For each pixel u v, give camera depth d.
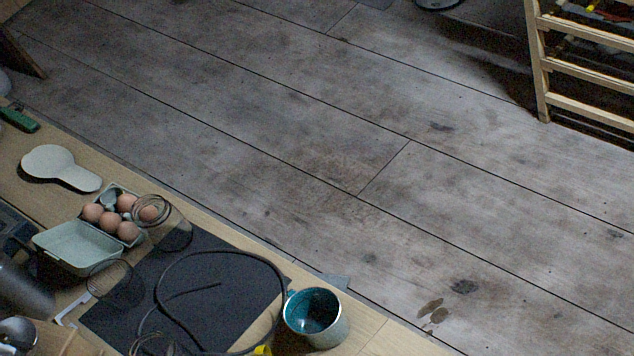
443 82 2.881
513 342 2.250
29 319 1.381
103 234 1.660
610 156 2.532
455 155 2.678
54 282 1.617
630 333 2.186
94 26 3.570
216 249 1.558
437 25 3.059
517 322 2.282
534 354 2.216
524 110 2.720
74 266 1.517
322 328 1.410
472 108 2.779
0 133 1.904
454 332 2.310
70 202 1.736
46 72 3.460
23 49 3.293
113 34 3.504
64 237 1.646
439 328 2.328
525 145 2.634
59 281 1.615
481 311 2.328
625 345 2.170
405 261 2.486
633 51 2.131
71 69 3.431
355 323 1.402
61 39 3.572
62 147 1.827
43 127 1.900
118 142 3.101
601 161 2.529
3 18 3.722
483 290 2.366
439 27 3.050
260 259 1.524
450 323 2.329
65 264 1.540
